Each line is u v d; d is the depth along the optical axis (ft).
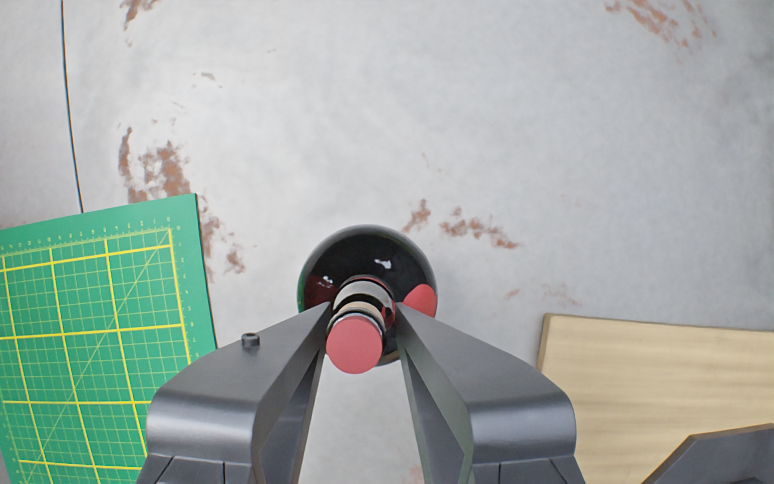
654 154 0.846
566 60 0.838
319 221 0.849
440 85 0.840
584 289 0.855
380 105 0.841
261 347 0.313
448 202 0.848
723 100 0.841
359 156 0.845
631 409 0.821
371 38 0.836
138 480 0.197
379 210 0.849
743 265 0.855
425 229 0.850
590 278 0.854
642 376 0.818
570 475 0.215
